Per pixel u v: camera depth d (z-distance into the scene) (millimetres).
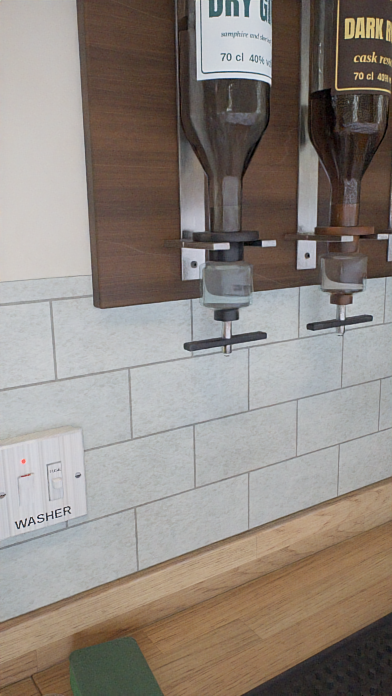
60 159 539
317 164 664
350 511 816
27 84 513
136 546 648
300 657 610
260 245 539
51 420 570
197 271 603
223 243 514
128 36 527
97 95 521
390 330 814
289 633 645
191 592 686
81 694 527
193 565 681
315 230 627
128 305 573
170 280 593
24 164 523
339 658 595
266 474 735
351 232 601
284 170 646
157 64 546
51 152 534
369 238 625
